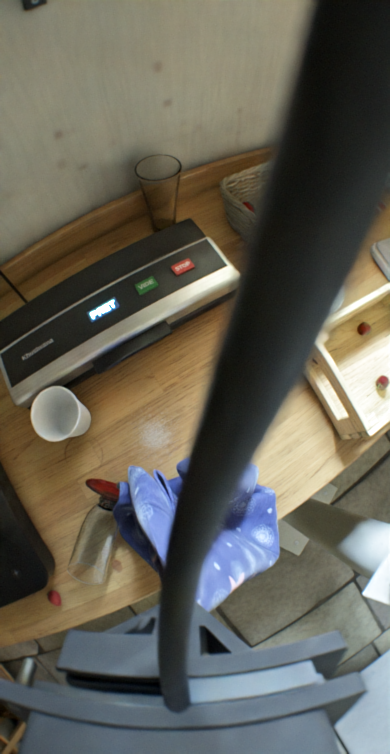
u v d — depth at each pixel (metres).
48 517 0.399
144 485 0.236
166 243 0.437
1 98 0.197
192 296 0.405
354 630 1.044
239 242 0.512
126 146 0.375
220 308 0.479
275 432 0.432
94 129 0.317
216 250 0.423
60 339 0.388
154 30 0.198
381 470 1.253
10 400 0.441
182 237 0.440
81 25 0.155
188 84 0.307
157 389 0.447
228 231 0.518
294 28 0.230
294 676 0.052
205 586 0.157
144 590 0.375
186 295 0.405
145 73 0.263
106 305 0.399
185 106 0.347
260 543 0.367
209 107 0.366
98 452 0.424
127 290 0.405
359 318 0.465
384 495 1.223
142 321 0.395
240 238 0.514
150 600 1.115
